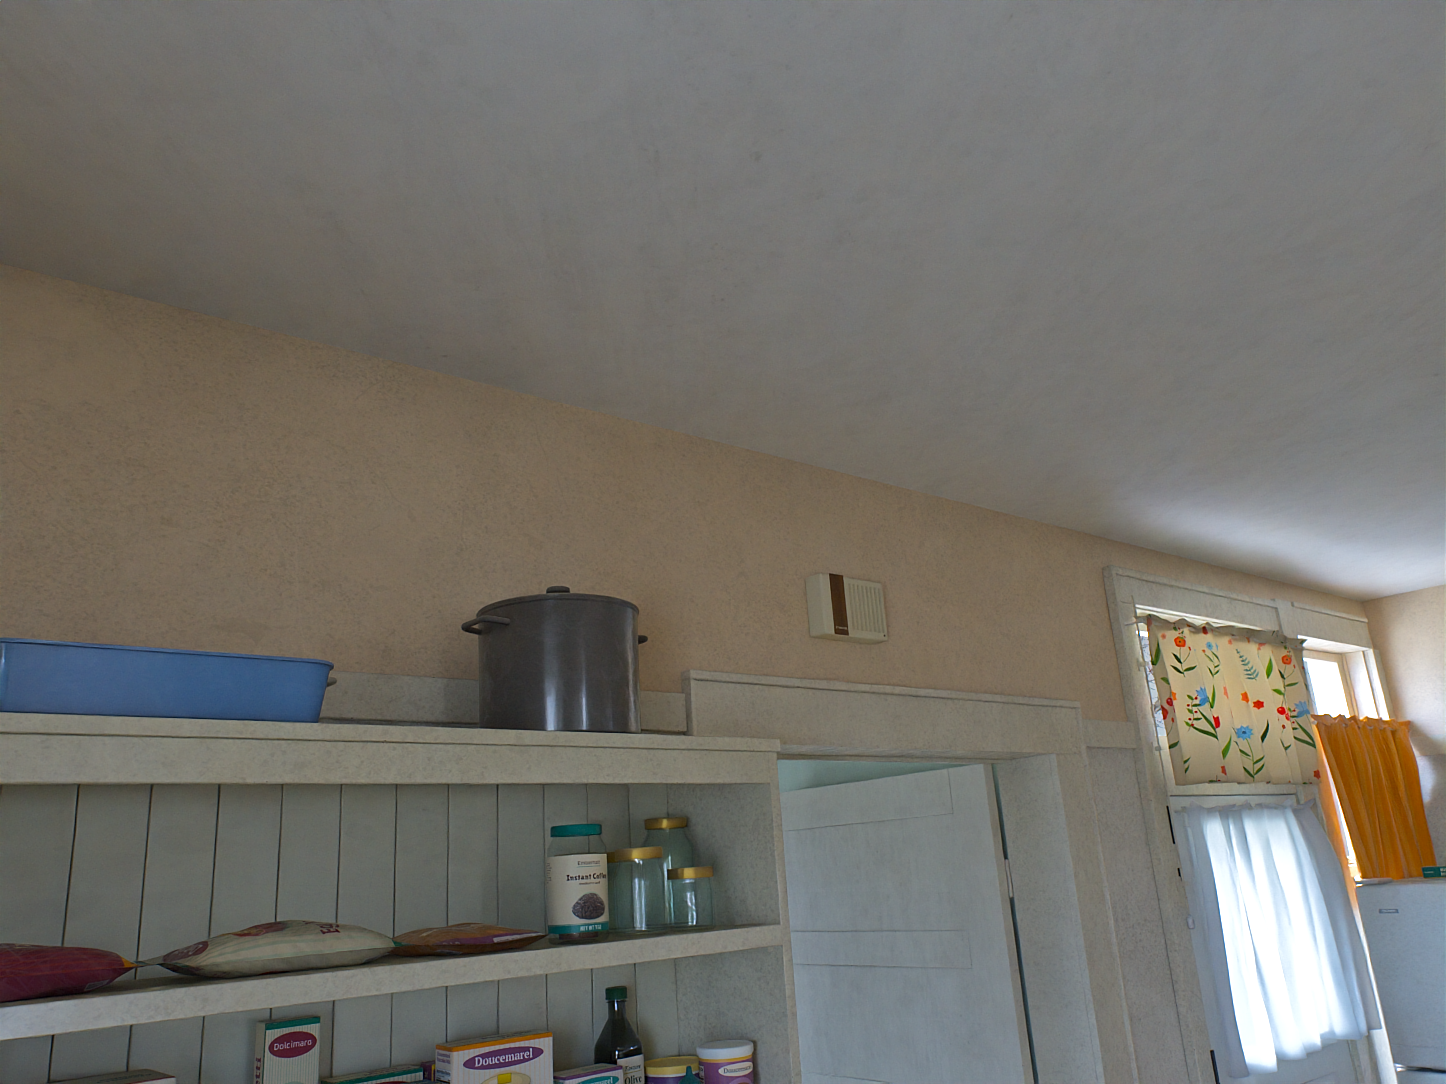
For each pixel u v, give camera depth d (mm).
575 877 1510
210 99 1212
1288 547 3378
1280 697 3370
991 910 2711
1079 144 1387
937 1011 2808
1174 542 3238
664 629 2042
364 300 1639
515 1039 1508
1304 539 3299
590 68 1203
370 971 1270
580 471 2016
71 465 1476
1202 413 2281
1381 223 1614
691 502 2169
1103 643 2989
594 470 2037
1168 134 1380
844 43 1191
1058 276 1701
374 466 1757
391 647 1694
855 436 2281
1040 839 2681
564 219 1472
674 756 1624
